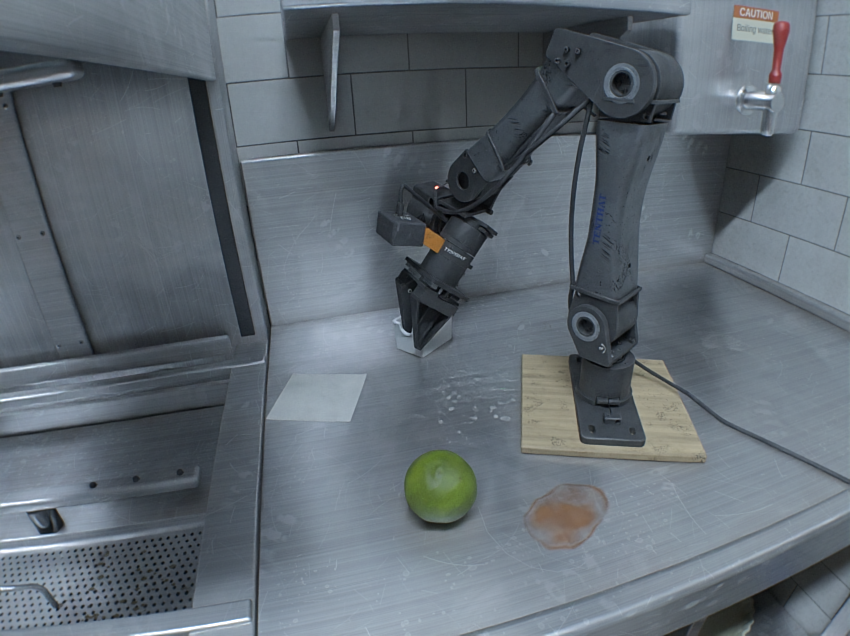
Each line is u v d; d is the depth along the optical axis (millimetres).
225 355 839
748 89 681
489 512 475
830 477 466
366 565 425
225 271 778
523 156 521
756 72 681
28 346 742
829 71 710
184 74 461
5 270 685
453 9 533
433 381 695
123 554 570
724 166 978
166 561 563
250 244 789
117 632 360
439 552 435
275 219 807
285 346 812
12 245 674
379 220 671
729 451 522
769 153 870
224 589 408
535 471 522
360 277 887
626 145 458
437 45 778
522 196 897
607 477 506
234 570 426
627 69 420
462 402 646
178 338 804
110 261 724
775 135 848
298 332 856
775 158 858
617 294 526
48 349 754
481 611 378
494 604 383
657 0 539
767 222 904
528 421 584
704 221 1025
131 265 735
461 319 871
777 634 873
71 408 792
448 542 444
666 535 430
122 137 657
